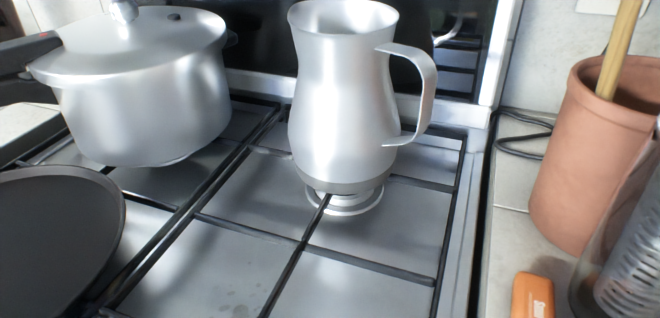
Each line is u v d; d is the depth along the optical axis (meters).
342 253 0.387
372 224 0.461
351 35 0.348
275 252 0.433
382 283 0.397
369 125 0.402
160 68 0.427
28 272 0.369
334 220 0.468
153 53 0.435
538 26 0.513
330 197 0.452
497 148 0.504
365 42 0.357
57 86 0.423
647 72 0.361
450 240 0.439
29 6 0.832
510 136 0.528
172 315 0.375
